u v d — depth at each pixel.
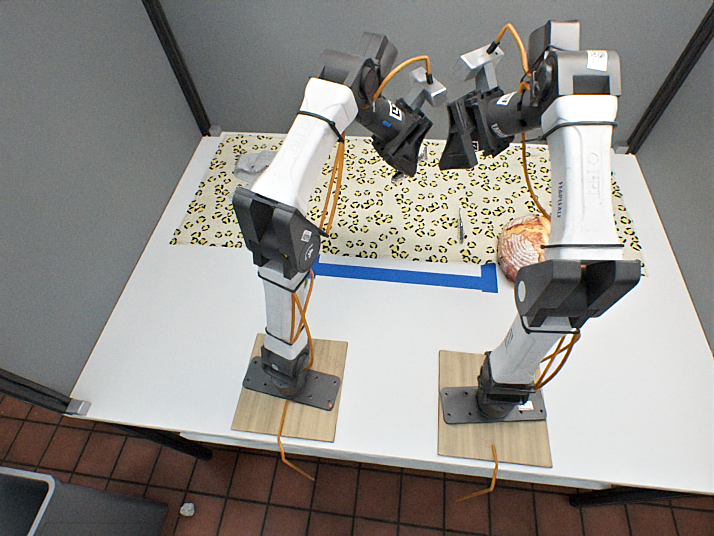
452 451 0.734
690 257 0.908
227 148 1.265
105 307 0.925
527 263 0.876
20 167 0.692
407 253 0.998
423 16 0.946
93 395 0.835
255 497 1.369
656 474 0.705
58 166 0.769
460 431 0.753
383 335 0.882
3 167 0.661
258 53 1.073
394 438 0.761
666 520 1.273
